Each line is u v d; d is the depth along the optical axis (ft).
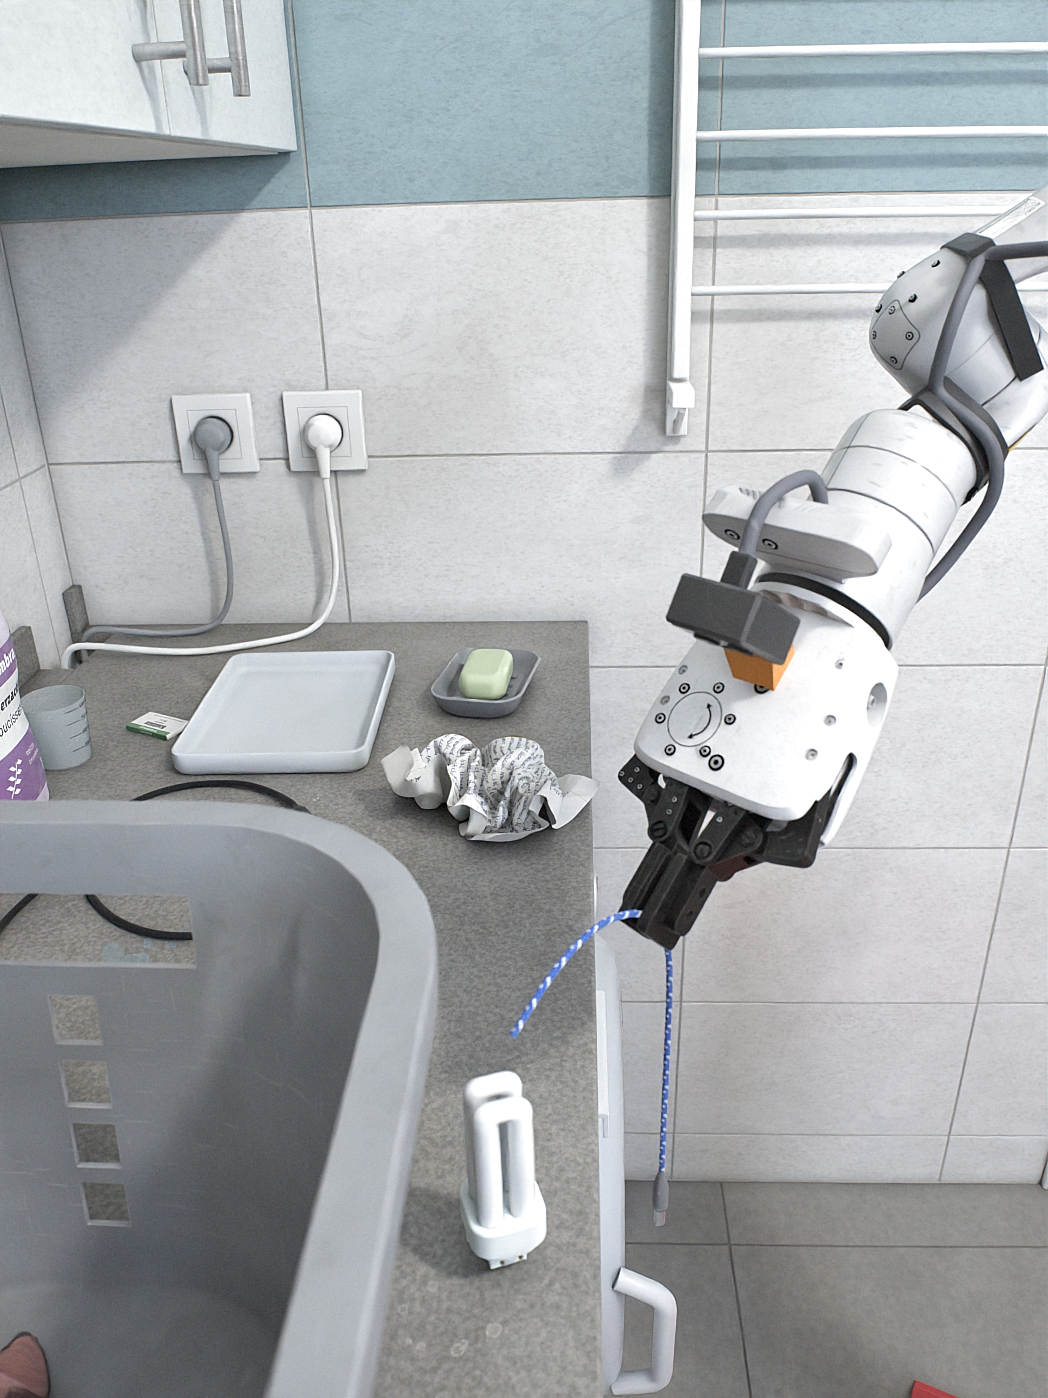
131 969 1.429
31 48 1.702
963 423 1.722
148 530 3.951
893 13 3.135
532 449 3.755
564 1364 1.472
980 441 1.716
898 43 3.168
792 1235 4.968
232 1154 1.485
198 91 2.469
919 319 1.737
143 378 3.713
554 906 2.430
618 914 1.569
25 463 3.711
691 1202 5.154
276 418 3.751
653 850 1.641
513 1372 1.464
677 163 3.253
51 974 1.438
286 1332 0.747
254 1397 1.426
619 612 4.000
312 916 1.330
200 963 1.419
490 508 3.853
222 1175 1.500
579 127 3.313
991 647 3.985
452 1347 1.499
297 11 3.211
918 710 4.111
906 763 4.211
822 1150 5.134
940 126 3.258
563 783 2.849
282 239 3.496
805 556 1.605
